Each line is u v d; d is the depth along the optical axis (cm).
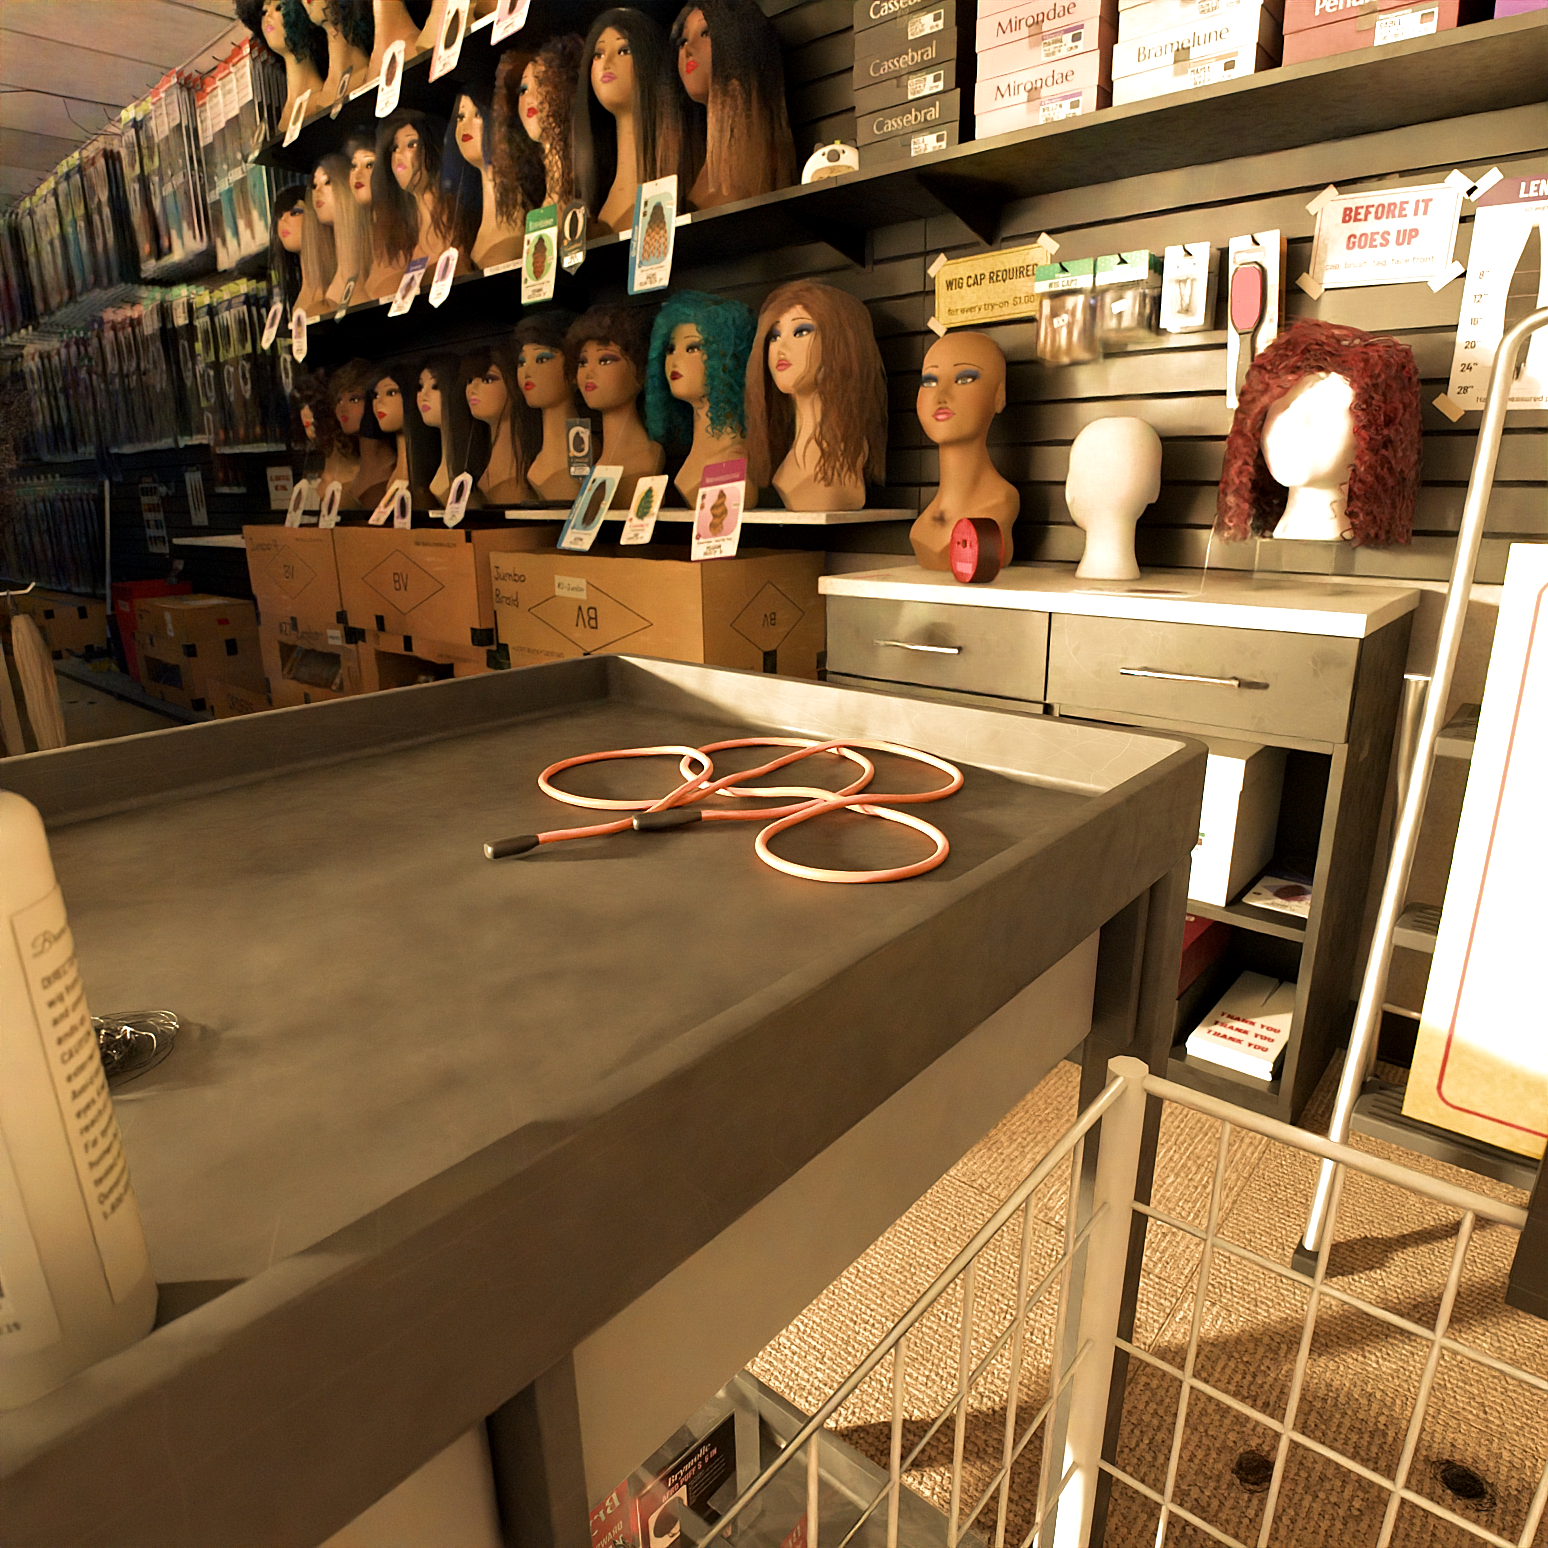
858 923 40.9
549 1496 24.8
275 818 54.8
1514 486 145.7
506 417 272.2
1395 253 147.8
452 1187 19.7
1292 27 126.7
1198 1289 37.5
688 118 221.1
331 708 65.3
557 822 53.6
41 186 473.6
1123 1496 100.5
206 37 359.9
